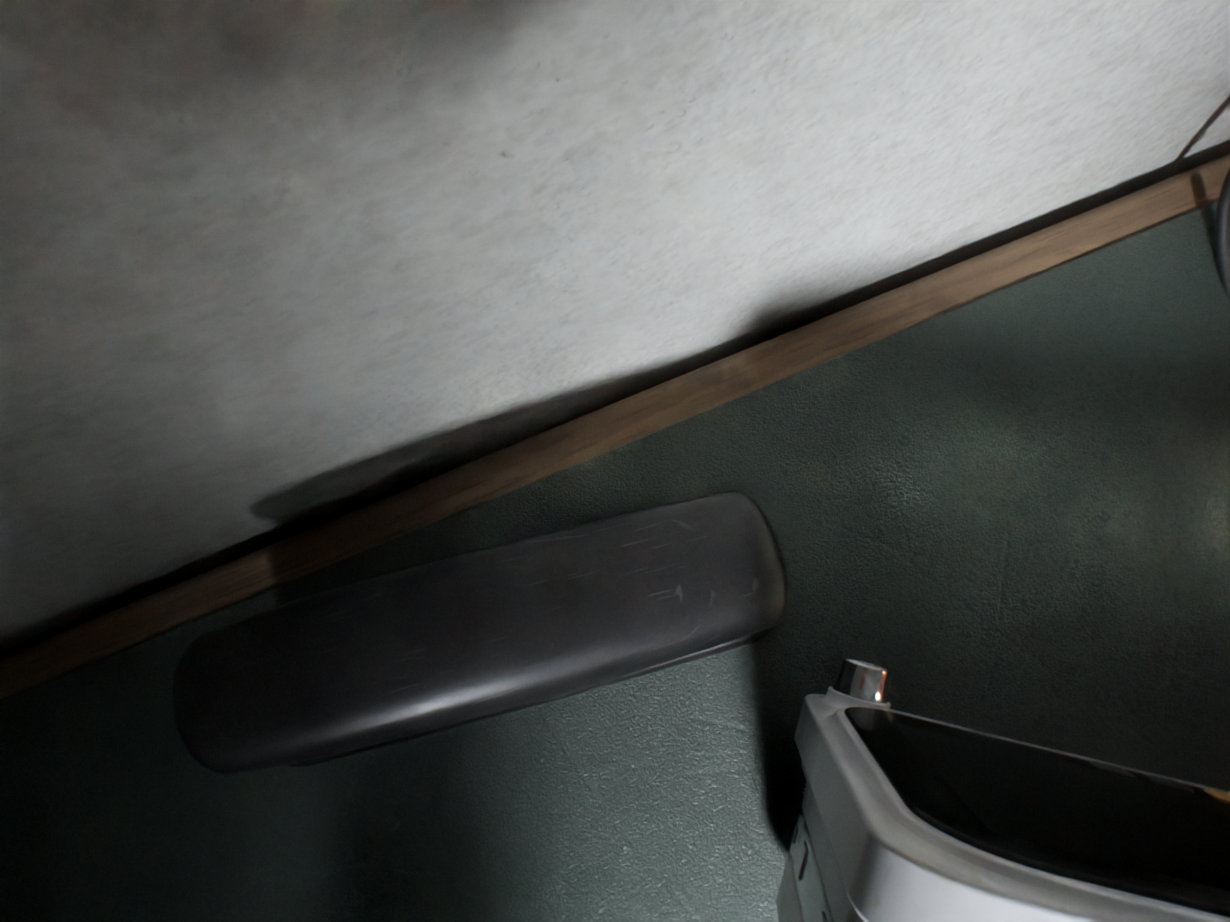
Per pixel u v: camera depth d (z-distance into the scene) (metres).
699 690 0.226
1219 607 0.218
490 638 0.179
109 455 0.173
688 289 0.211
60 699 0.240
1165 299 0.240
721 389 0.247
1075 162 0.229
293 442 0.204
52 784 0.234
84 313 0.127
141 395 0.156
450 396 0.216
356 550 0.245
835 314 0.251
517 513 0.242
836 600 0.228
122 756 0.234
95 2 0.082
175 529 0.226
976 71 0.163
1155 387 0.234
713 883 0.213
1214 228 0.244
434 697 0.176
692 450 0.242
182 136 0.103
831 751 0.154
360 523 0.247
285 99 0.105
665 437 0.243
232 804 0.229
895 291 0.250
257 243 0.129
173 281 0.129
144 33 0.088
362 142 0.118
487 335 0.192
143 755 0.234
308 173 0.119
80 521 0.197
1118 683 0.216
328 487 0.243
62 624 0.264
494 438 0.260
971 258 0.252
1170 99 0.212
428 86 0.113
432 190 0.135
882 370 0.243
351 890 0.220
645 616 0.183
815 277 0.237
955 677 0.220
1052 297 0.243
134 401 0.157
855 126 0.166
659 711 0.225
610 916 0.213
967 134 0.188
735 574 0.189
